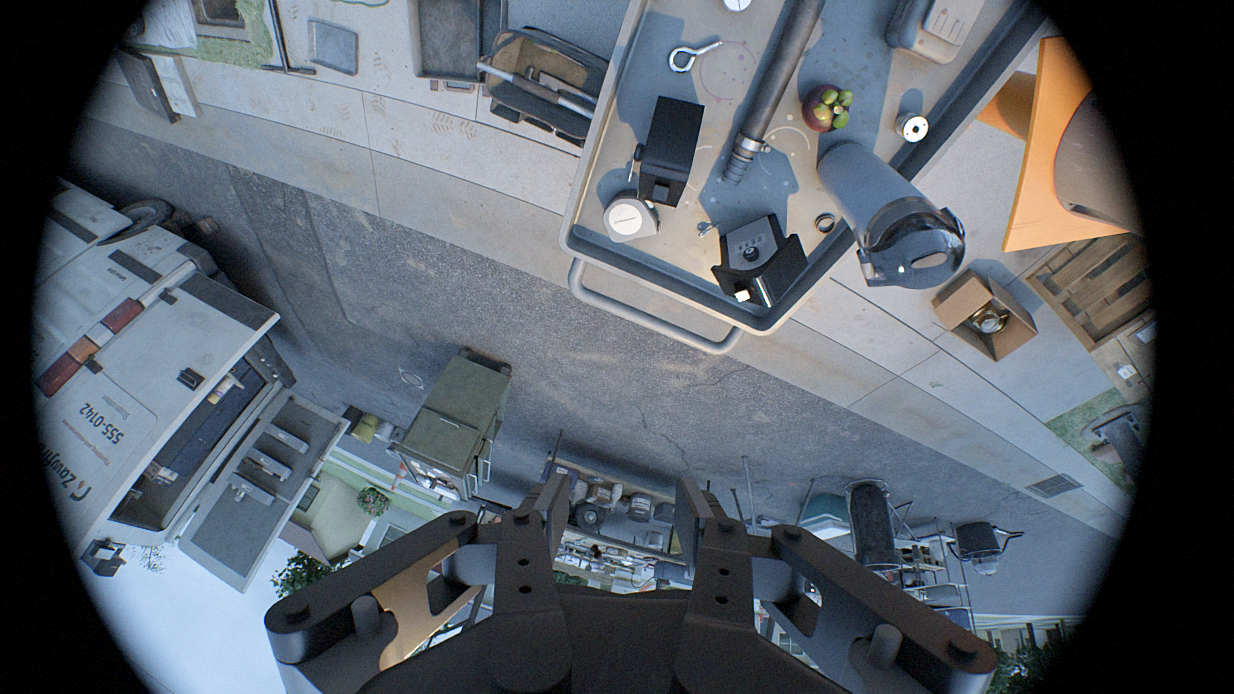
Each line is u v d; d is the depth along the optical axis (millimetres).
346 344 3005
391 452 4454
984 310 1072
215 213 2022
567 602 61
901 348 1477
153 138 1540
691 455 2864
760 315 633
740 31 323
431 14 918
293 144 1446
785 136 399
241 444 2722
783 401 2037
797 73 338
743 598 53
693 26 333
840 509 2766
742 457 2667
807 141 394
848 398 1865
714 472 3023
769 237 448
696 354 1923
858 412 1932
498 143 1267
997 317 1053
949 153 834
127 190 2079
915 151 346
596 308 1851
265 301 2863
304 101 1238
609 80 371
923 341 1400
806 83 343
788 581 76
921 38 234
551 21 900
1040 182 302
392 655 50
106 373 1210
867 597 53
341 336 2911
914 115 309
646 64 379
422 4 893
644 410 2495
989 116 423
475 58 1021
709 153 446
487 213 1559
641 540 5958
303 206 1772
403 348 2736
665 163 342
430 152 1359
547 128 1058
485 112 1177
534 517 95
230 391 2628
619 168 497
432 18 928
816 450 2367
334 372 3677
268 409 3024
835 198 356
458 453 1915
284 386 3229
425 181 1488
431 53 1024
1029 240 361
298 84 1171
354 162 1476
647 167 348
